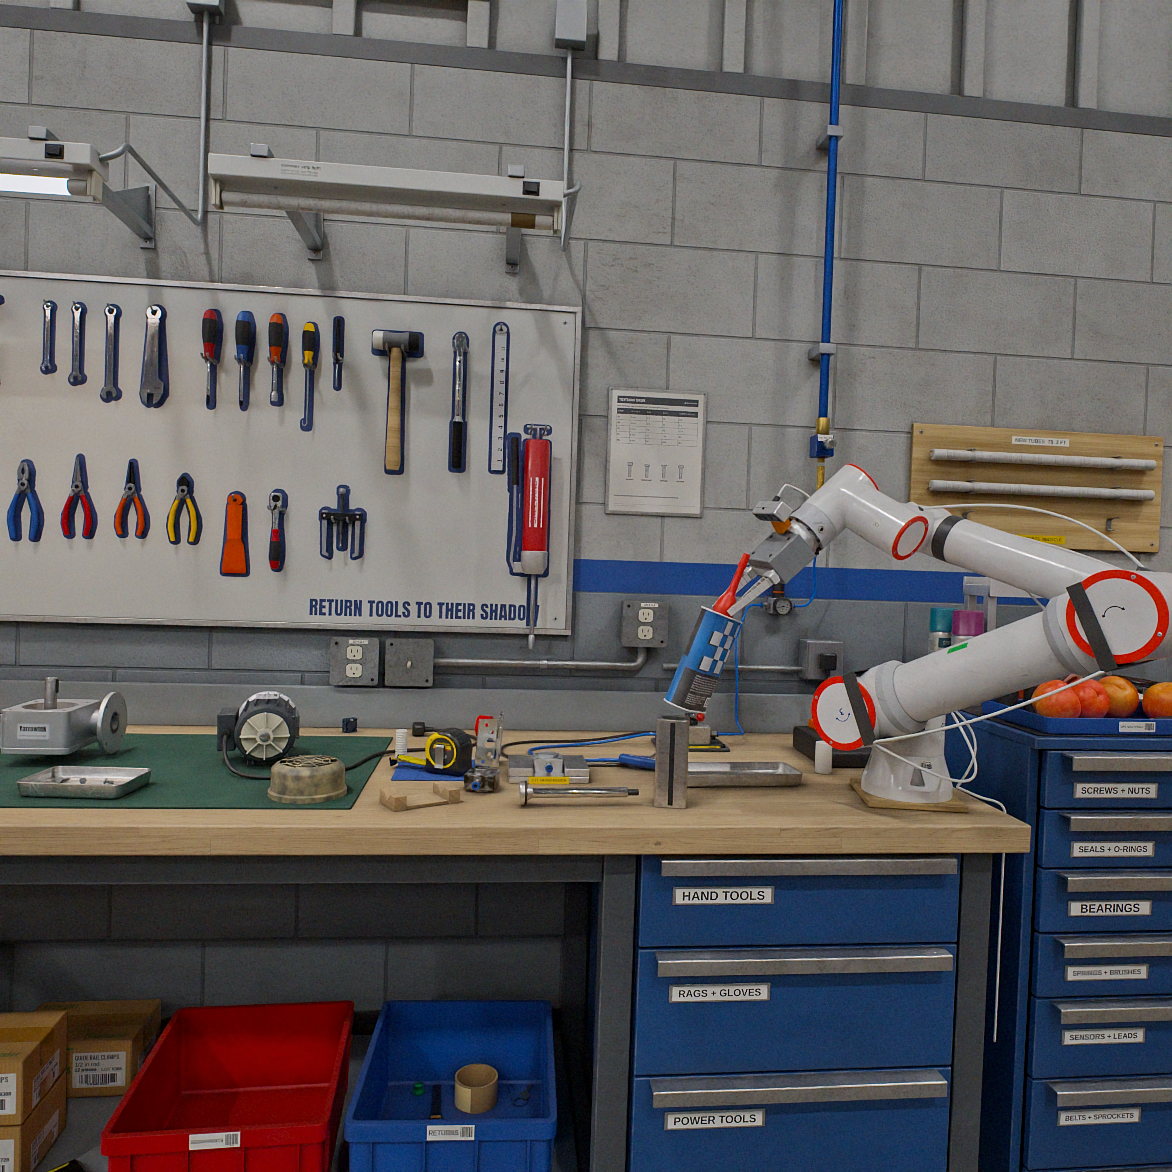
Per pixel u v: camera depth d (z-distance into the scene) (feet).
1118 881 4.971
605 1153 4.442
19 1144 4.744
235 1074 5.702
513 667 6.618
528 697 6.577
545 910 6.778
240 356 6.208
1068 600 3.696
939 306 7.012
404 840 4.147
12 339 6.201
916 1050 4.596
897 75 7.030
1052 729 5.077
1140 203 7.181
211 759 5.274
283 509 6.400
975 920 4.632
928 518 4.724
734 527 6.870
